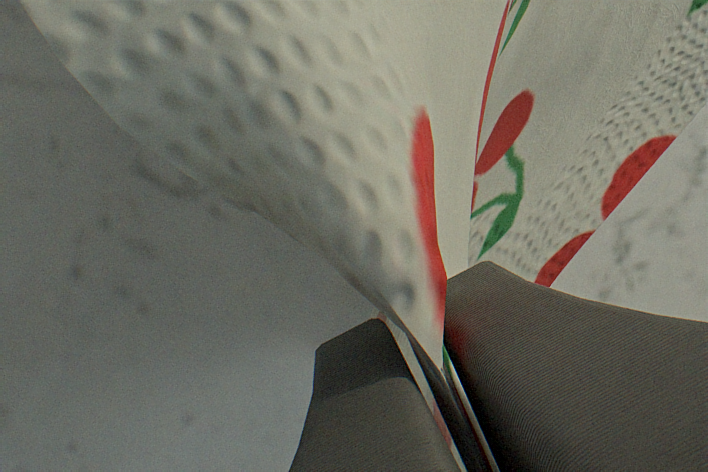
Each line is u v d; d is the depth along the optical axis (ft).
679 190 0.813
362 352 0.281
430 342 0.258
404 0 0.292
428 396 0.434
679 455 0.182
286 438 0.782
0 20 0.665
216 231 0.732
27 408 0.729
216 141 0.272
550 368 0.229
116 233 0.715
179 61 0.269
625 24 0.720
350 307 0.769
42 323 0.717
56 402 0.733
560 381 0.222
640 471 0.182
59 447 0.741
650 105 0.770
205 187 0.722
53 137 0.690
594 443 0.196
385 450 0.227
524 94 0.681
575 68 0.708
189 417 0.759
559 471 0.197
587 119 0.741
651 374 0.209
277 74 0.266
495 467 0.310
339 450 0.236
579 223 0.786
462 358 0.265
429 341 0.258
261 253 0.743
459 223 0.356
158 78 0.269
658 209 0.812
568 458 0.197
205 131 0.271
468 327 0.266
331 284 0.762
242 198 0.280
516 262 0.764
